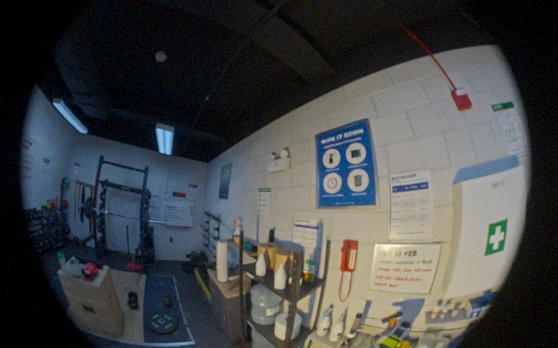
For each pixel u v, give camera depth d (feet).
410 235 1.622
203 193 11.990
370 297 1.734
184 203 10.619
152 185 8.999
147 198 7.906
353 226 2.587
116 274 3.364
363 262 2.174
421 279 1.116
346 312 1.923
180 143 11.108
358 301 1.873
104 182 5.307
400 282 1.413
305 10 2.277
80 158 4.126
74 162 3.585
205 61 4.073
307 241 3.350
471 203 0.646
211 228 9.057
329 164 3.337
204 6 1.534
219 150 10.467
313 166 3.738
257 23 2.218
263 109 6.460
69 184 2.996
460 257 0.546
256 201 5.402
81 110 3.521
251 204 5.632
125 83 3.786
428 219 1.431
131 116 5.282
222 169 8.952
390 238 1.905
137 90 4.577
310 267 2.662
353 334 1.182
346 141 3.079
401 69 2.025
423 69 1.562
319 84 4.050
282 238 4.015
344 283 2.292
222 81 5.250
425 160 1.685
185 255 9.620
